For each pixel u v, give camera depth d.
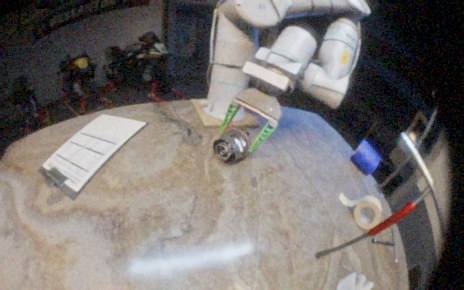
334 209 0.299
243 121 0.472
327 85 0.235
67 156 0.336
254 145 0.313
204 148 0.384
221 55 0.317
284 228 0.267
